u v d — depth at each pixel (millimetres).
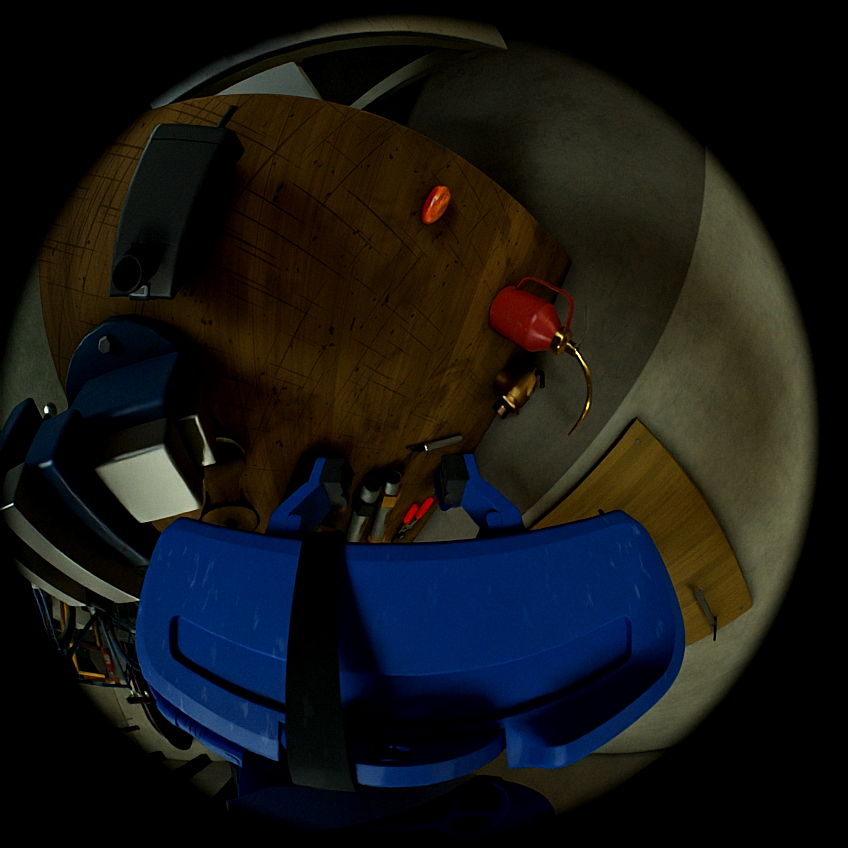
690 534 193
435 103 296
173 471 84
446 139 375
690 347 184
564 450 443
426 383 337
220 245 98
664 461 251
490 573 56
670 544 230
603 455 372
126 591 52
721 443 152
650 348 252
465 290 255
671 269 163
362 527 467
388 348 258
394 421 355
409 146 103
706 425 180
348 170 105
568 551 58
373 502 415
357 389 273
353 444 336
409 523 733
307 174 94
